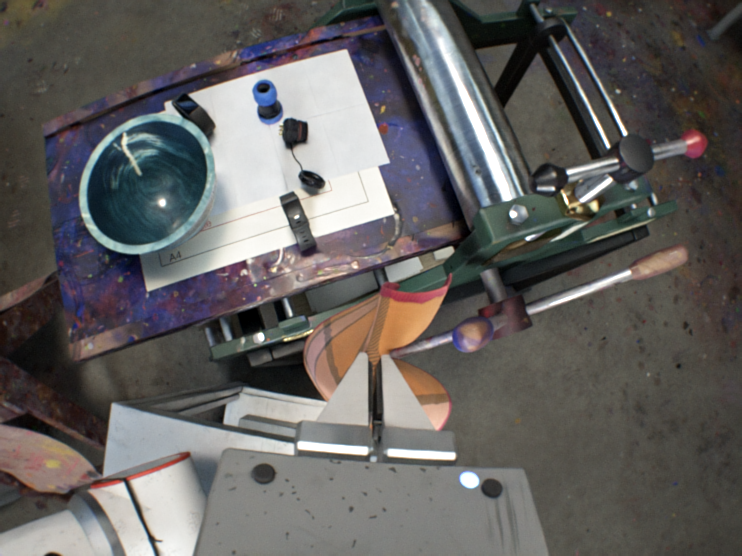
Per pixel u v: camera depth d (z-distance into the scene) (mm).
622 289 1507
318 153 623
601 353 1467
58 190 598
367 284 1237
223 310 571
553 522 1367
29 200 1455
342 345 239
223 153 617
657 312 1501
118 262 586
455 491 117
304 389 1404
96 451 1332
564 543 1356
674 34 1733
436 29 529
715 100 1684
